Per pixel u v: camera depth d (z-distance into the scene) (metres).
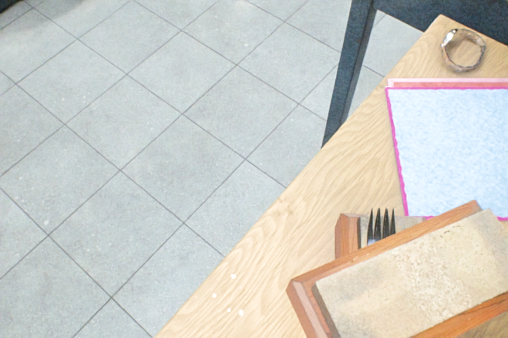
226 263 0.463
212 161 1.478
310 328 0.327
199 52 1.723
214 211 1.388
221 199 1.408
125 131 1.549
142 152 1.504
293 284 0.331
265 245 0.472
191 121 1.561
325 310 0.307
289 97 1.601
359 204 0.492
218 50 1.725
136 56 1.722
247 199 1.405
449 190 0.493
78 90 1.647
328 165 0.518
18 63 1.722
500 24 0.659
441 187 0.495
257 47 1.727
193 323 0.435
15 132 1.561
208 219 1.376
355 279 0.311
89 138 1.539
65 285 1.287
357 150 0.526
